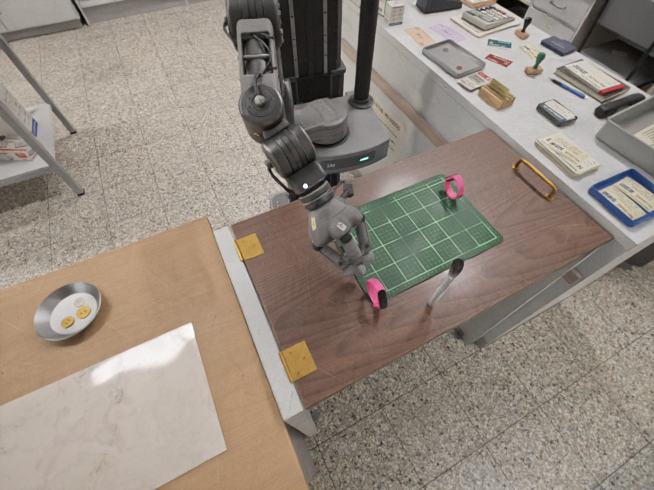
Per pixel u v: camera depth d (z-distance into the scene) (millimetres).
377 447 1305
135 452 551
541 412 1381
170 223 1876
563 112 972
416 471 1265
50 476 532
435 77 1113
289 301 680
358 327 652
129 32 3023
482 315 1326
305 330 648
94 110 2411
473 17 1253
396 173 880
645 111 1001
